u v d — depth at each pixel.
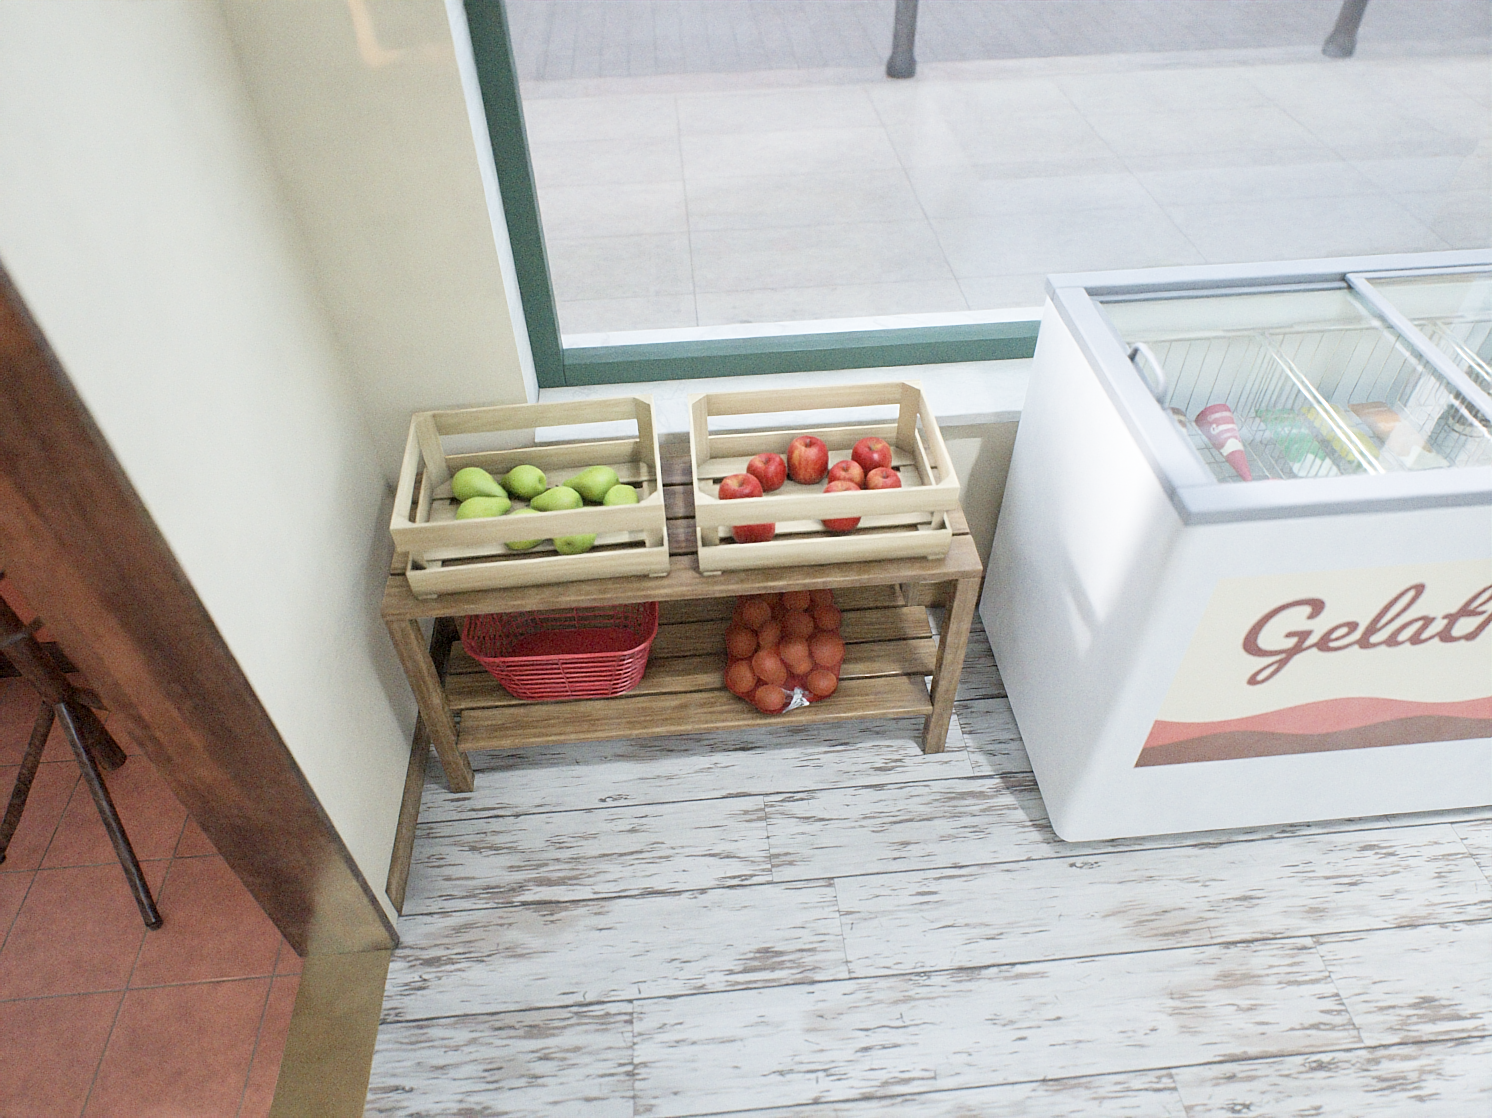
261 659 1.334
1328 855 1.877
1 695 2.195
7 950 1.783
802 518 1.596
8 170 0.894
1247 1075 1.605
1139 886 1.838
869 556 1.670
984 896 1.829
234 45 1.388
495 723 1.924
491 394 1.829
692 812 1.962
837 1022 1.673
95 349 1.007
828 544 1.642
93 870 1.892
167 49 1.198
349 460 1.736
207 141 1.285
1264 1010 1.677
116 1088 1.616
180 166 1.209
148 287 1.116
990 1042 1.647
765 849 1.903
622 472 1.846
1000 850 1.894
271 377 1.432
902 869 1.869
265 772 1.375
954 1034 1.657
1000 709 2.129
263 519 1.371
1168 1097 1.584
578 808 1.972
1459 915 1.790
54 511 1.030
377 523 1.865
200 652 1.196
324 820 1.479
